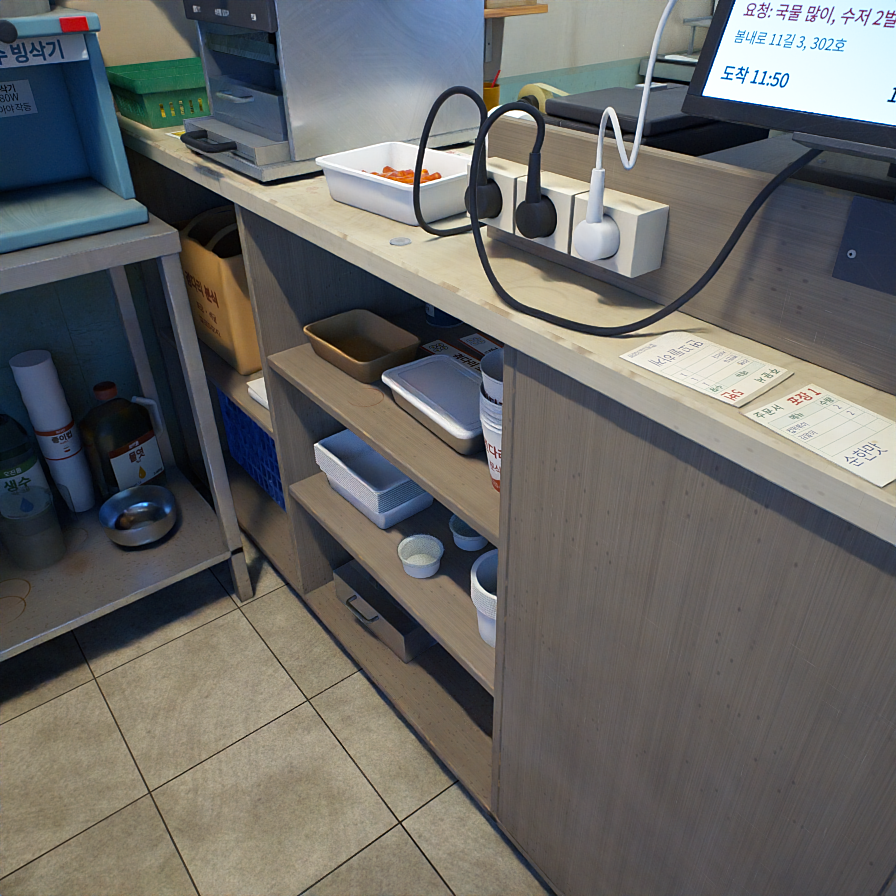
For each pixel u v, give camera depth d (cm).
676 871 79.8
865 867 58.4
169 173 158.0
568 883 101.9
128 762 132.6
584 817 91.7
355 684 145.4
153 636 156.4
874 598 49.5
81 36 110.0
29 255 111.6
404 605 114.1
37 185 131.4
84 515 165.5
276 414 129.4
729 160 70.4
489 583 108.3
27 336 157.4
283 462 134.9
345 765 131.3
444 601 113.2
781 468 50.2
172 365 177.2
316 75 99.6
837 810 58.7
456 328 130.2
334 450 134.5
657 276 67.4
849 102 43.5
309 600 151.7
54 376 150.2
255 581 169.1
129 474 163.4
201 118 117.3
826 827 60.2
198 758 133.0
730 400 54.1
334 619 147.4
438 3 105.6
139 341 161.8
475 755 122.5
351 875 116.0
